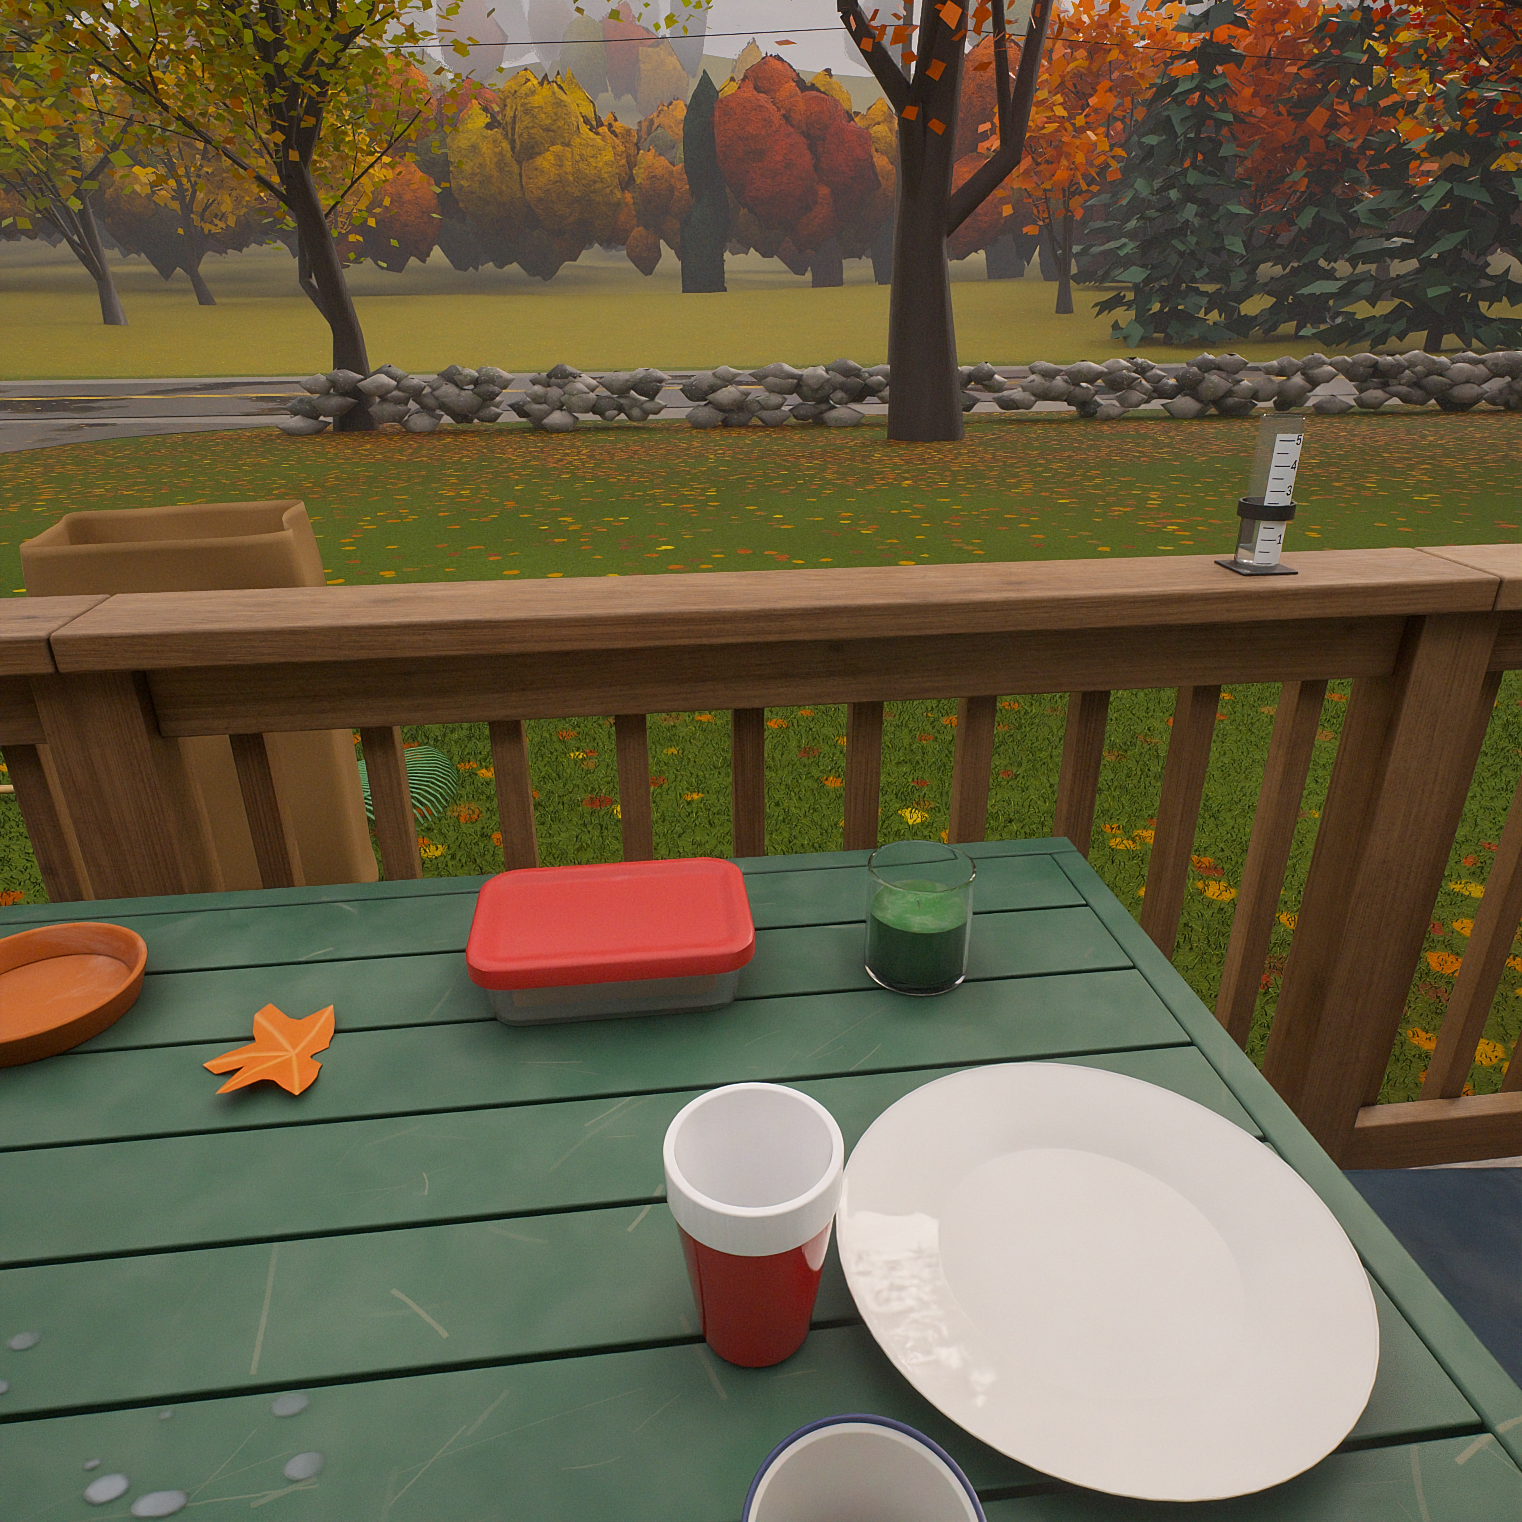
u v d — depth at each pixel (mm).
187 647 940
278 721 1040
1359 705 1233
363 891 927
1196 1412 483
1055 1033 746
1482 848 2477
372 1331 536
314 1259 576
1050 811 2641
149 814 1035
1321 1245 556
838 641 1078
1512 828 1356
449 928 873
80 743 998
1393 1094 1742
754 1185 540
